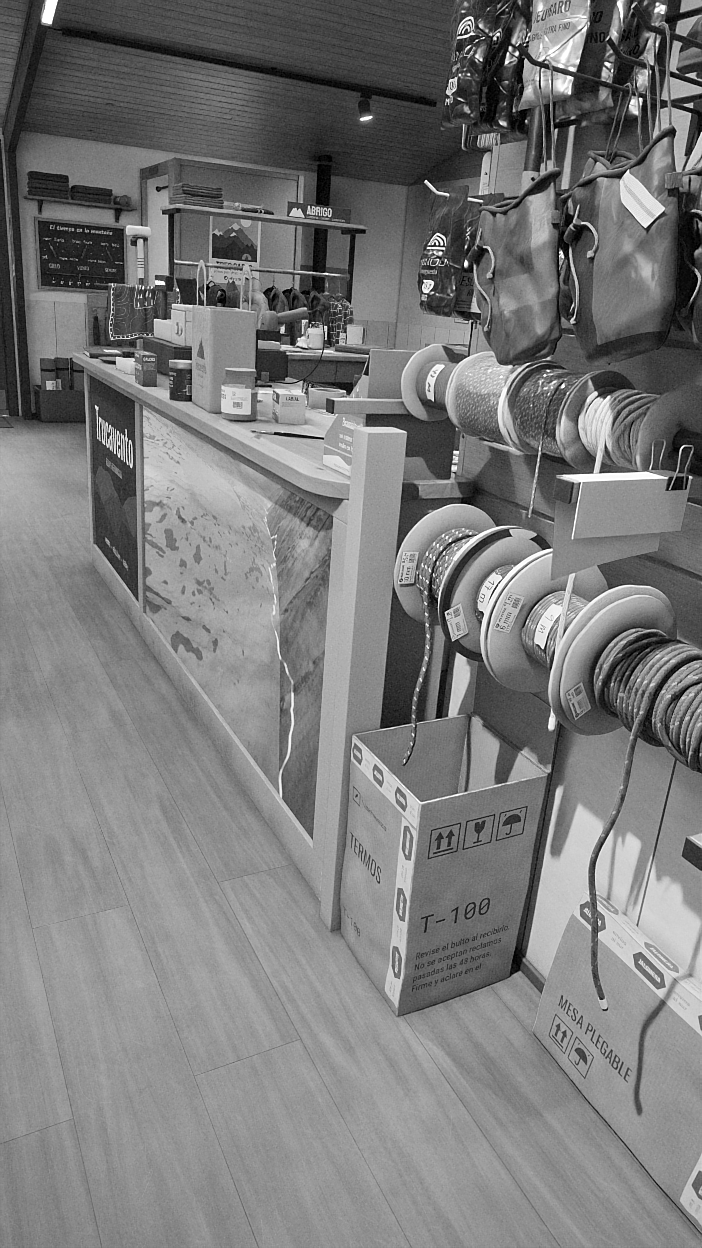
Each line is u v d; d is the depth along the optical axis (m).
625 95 1.144
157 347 2.974
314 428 2.070
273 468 1.689
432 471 1.584
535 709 1.513
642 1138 1.308
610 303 0.884
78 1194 1.207
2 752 2.288
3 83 5.995
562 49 1.080
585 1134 1.353
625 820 1.387
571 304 1.042
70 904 1.758
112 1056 1.424
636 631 1.104
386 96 6.375
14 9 5.141
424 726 1.650
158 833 2.004
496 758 1.625
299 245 6.982
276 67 5.961
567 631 1.083
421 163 7.768
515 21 1.256
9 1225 1.161
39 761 2.259
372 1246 1.170
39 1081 1.370
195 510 2.380
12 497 4.812
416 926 1.478
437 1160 1.294
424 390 1.426
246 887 1.848
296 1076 1.414
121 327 4.614
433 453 1.571
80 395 7.280
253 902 1.804
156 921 1.730
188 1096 1.365
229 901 1.802
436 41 5.727
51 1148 1.267
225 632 2.251
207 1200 1.212
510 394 1.191
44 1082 1.369
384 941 1.556
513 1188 1.261
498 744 1.615
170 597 2.717
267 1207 1.209
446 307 1.360
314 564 1.698
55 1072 1.388
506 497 1.547
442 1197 1.241
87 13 5.217
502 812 1.476
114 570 3.447
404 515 1.573
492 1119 1.366
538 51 1.126
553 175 0.980
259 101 6.444
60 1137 1.285
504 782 1.608
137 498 2.928
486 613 1.208
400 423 1.517
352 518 1.461
